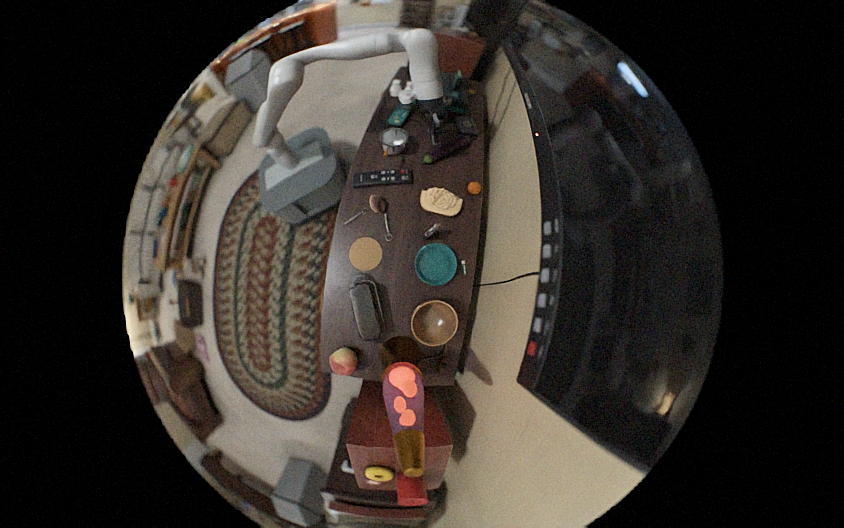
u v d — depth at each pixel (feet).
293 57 0.377
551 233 0.636
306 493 1.662
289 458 2.864
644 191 0.201
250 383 2.918
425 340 1.570
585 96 0.279
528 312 1.250
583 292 0.451
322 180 2.386
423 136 1.771
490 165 2.202
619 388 0.221
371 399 1.536
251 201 2.993
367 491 1.117
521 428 0.907
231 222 2.884
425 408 1.487
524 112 1.292
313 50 0.402
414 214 1.754
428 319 1.737
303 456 3.027
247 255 3.006
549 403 0.451
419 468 0.448
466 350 2.213
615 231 0.332
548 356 0.544
